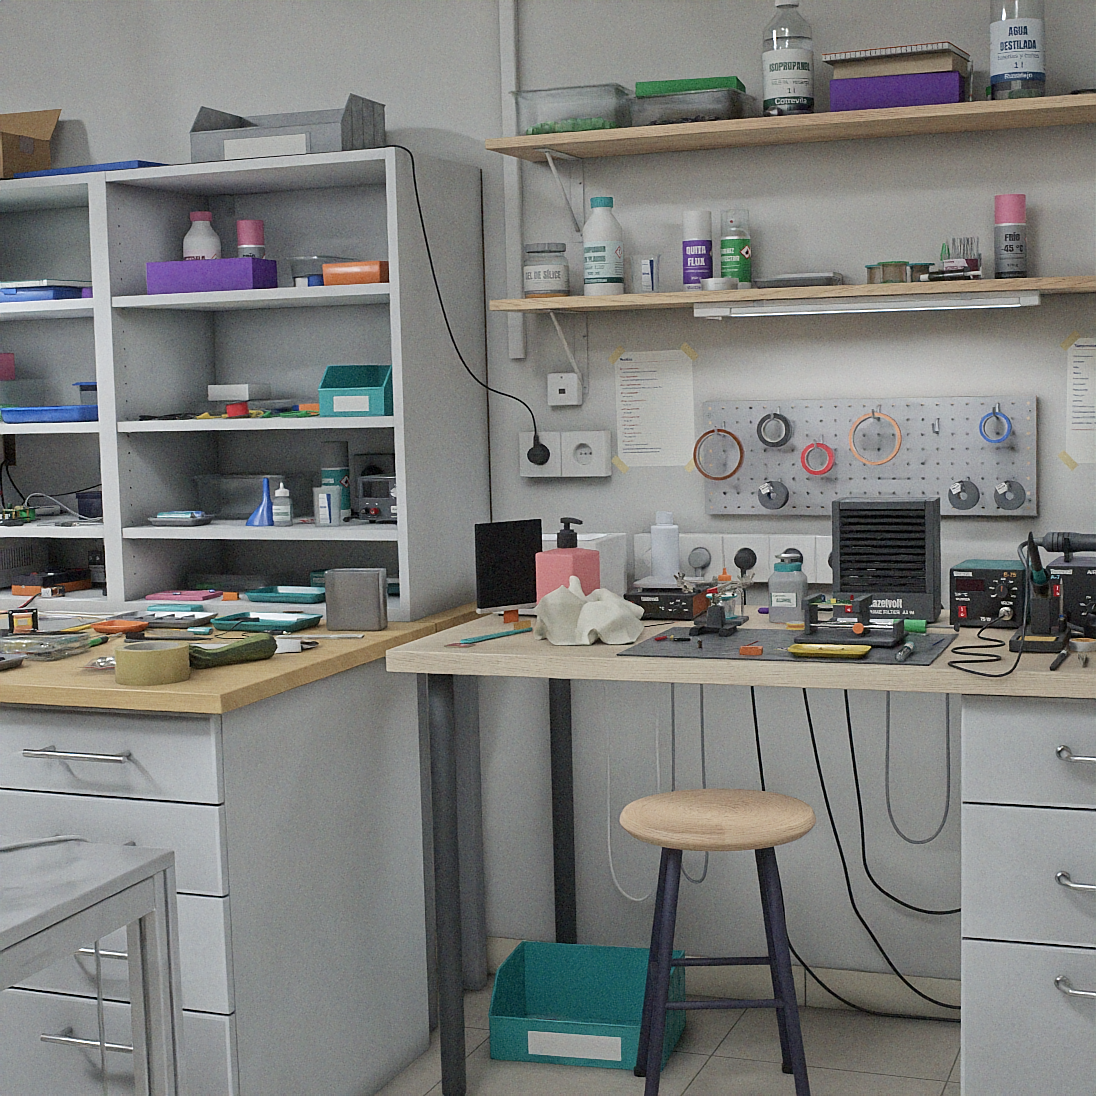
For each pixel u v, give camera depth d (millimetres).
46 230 3667
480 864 3382
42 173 3324
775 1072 2948
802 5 3088
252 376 3524
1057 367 2993
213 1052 2492
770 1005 2704
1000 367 3027
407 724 3007
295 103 3460
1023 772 2444
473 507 3310
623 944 3381
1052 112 2797
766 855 2709
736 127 2929
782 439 3107
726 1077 2933
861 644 2622
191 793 2462
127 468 3272
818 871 3229
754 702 3186
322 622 3080
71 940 1677
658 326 3239
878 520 2878
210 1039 2491
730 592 3044
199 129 3233
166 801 2489
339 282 3088
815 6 3080
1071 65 2937
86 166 3274
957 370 3053
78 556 3715
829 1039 3087
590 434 3262
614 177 3241
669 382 3240
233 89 3506
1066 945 2456
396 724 2968
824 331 3130
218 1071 2492
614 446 3291
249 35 3482
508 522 2991
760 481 3175
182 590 3425
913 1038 3079
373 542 3462
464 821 3360
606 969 3200
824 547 3125
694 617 2985
